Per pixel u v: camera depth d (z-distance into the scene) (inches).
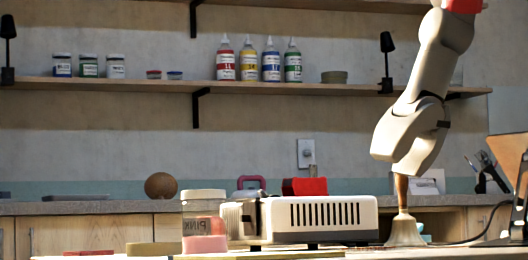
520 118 183.87
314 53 171.44
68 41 157.20
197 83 155.16
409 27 178.24
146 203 134.47
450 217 155.99
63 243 131.80
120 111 158.98
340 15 173.80
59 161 154.97
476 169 180.19
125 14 160.74
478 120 181.29
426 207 151.53
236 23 167.09
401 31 177.61
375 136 67.76
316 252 49.27
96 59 158.45
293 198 74.67
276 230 73.81
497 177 165.47
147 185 143.27
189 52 163.81
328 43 172.52
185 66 163.35
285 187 149.60
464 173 179.27
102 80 150.12
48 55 155.92
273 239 73.66
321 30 172.30
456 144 179.27
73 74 156.98
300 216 74.55
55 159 154.79
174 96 162.24
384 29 176.49
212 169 163.28
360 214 76.24
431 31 67.61
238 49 166.78
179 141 161.82
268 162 166.71
